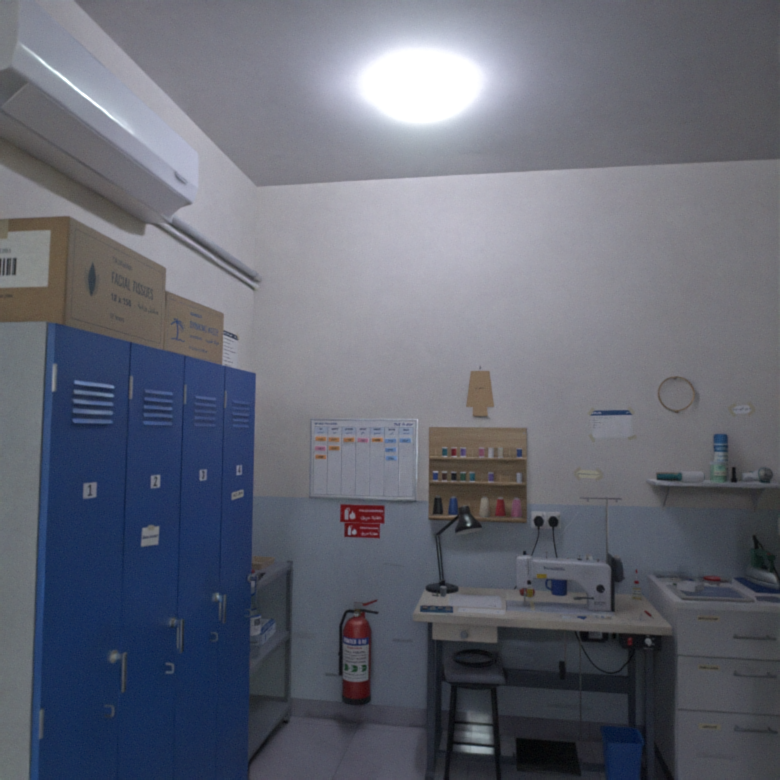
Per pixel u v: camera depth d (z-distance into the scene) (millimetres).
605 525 3333
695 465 3280
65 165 2023
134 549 1713
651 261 3387
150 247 2631
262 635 3272
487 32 2301
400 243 3623
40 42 1674
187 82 2653
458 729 3385
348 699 3326
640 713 3240
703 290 3332
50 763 1378
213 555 2190
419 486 3510
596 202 3456
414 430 3524
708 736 2687
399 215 3636
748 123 2939
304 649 3553
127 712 1672
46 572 1375
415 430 3520
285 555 3609
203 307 2299
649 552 3288
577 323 3429
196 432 2070
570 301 3443
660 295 3367
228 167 3394
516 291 3495
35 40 1655
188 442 2016
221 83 2660
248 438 2501
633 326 3379
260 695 3577
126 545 1676
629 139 3126
